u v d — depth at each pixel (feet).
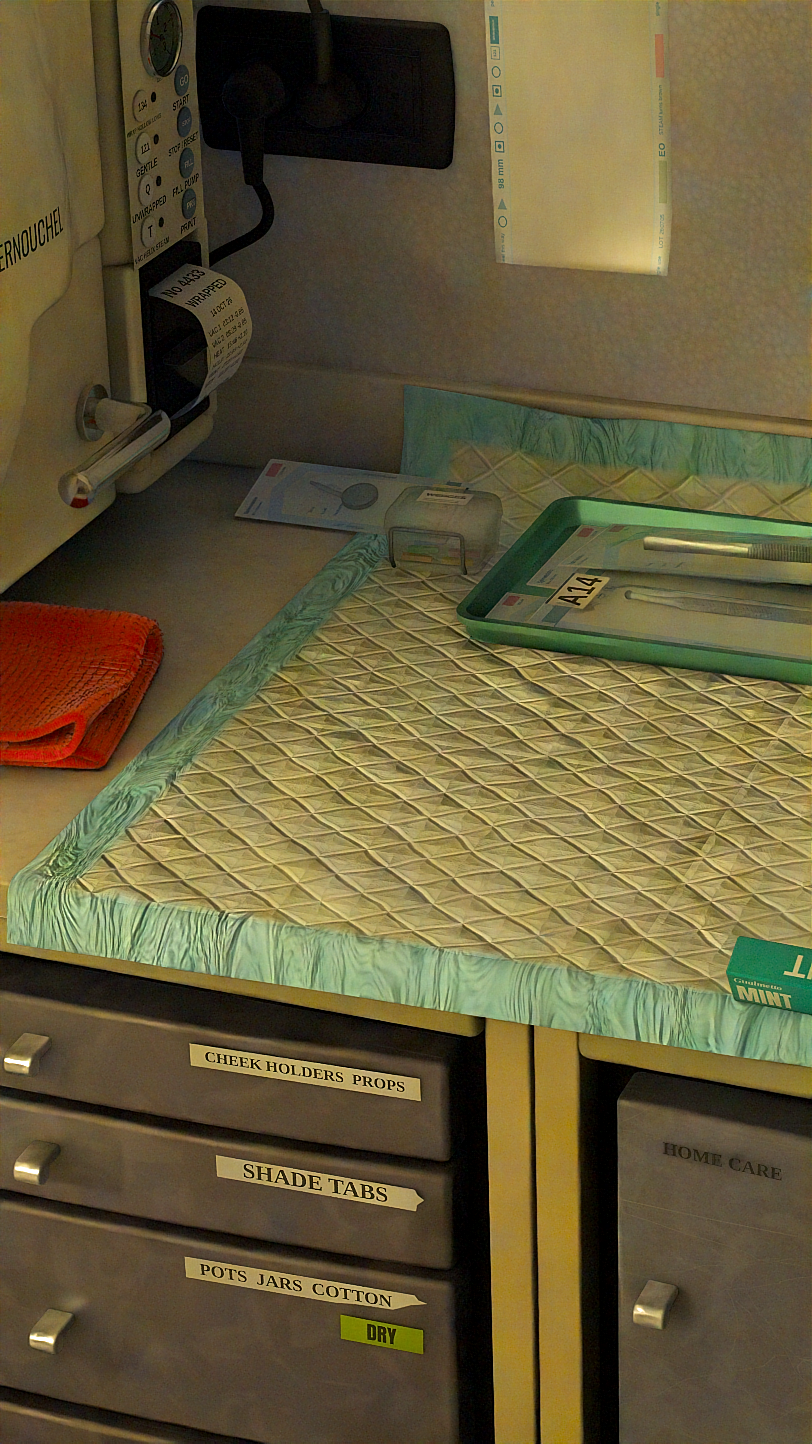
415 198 6.758
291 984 5.380
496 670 6.185
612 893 5.447
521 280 6.745
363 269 6.864
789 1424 5.422
